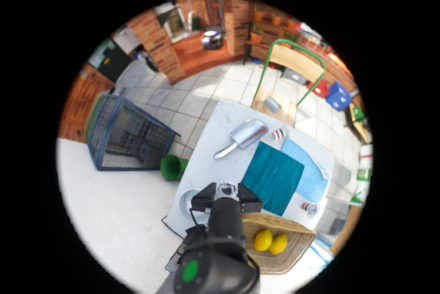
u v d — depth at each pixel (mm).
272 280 156
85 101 475
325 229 626
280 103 554
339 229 480
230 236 82
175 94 1267
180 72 1168
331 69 470
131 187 451
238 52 1149
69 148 212
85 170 255
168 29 1610
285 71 940
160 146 913
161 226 327
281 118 542
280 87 1020
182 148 1118
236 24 629
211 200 180
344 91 517
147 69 1622
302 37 401
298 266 204
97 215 158
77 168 208
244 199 173
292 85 995
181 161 795
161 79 1406
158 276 117
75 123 436
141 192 472
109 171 422
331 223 613
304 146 264
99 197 226
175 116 1201
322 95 819
